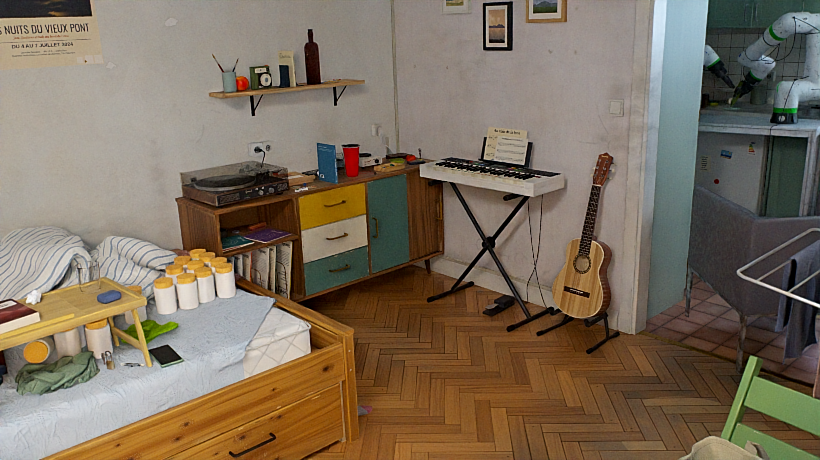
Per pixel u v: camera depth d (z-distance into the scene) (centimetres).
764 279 305.6
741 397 163.1
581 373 326.5
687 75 360.6
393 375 330.6
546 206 387.9
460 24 405.1
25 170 318.2
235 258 361.0
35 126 317.6
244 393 240.7
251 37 381.1
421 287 438.2
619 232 357.4
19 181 317.4
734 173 499.9
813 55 432.5
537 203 392.0
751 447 145.2
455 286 422.9
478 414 295.6
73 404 206.9
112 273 275.0
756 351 341.6
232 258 353.7
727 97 550.6
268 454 253.0
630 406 297.6
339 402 271.6
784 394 157.4
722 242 328.9
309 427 263.7
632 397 304.6
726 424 163.9
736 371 322.3
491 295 421.9
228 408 237.5
